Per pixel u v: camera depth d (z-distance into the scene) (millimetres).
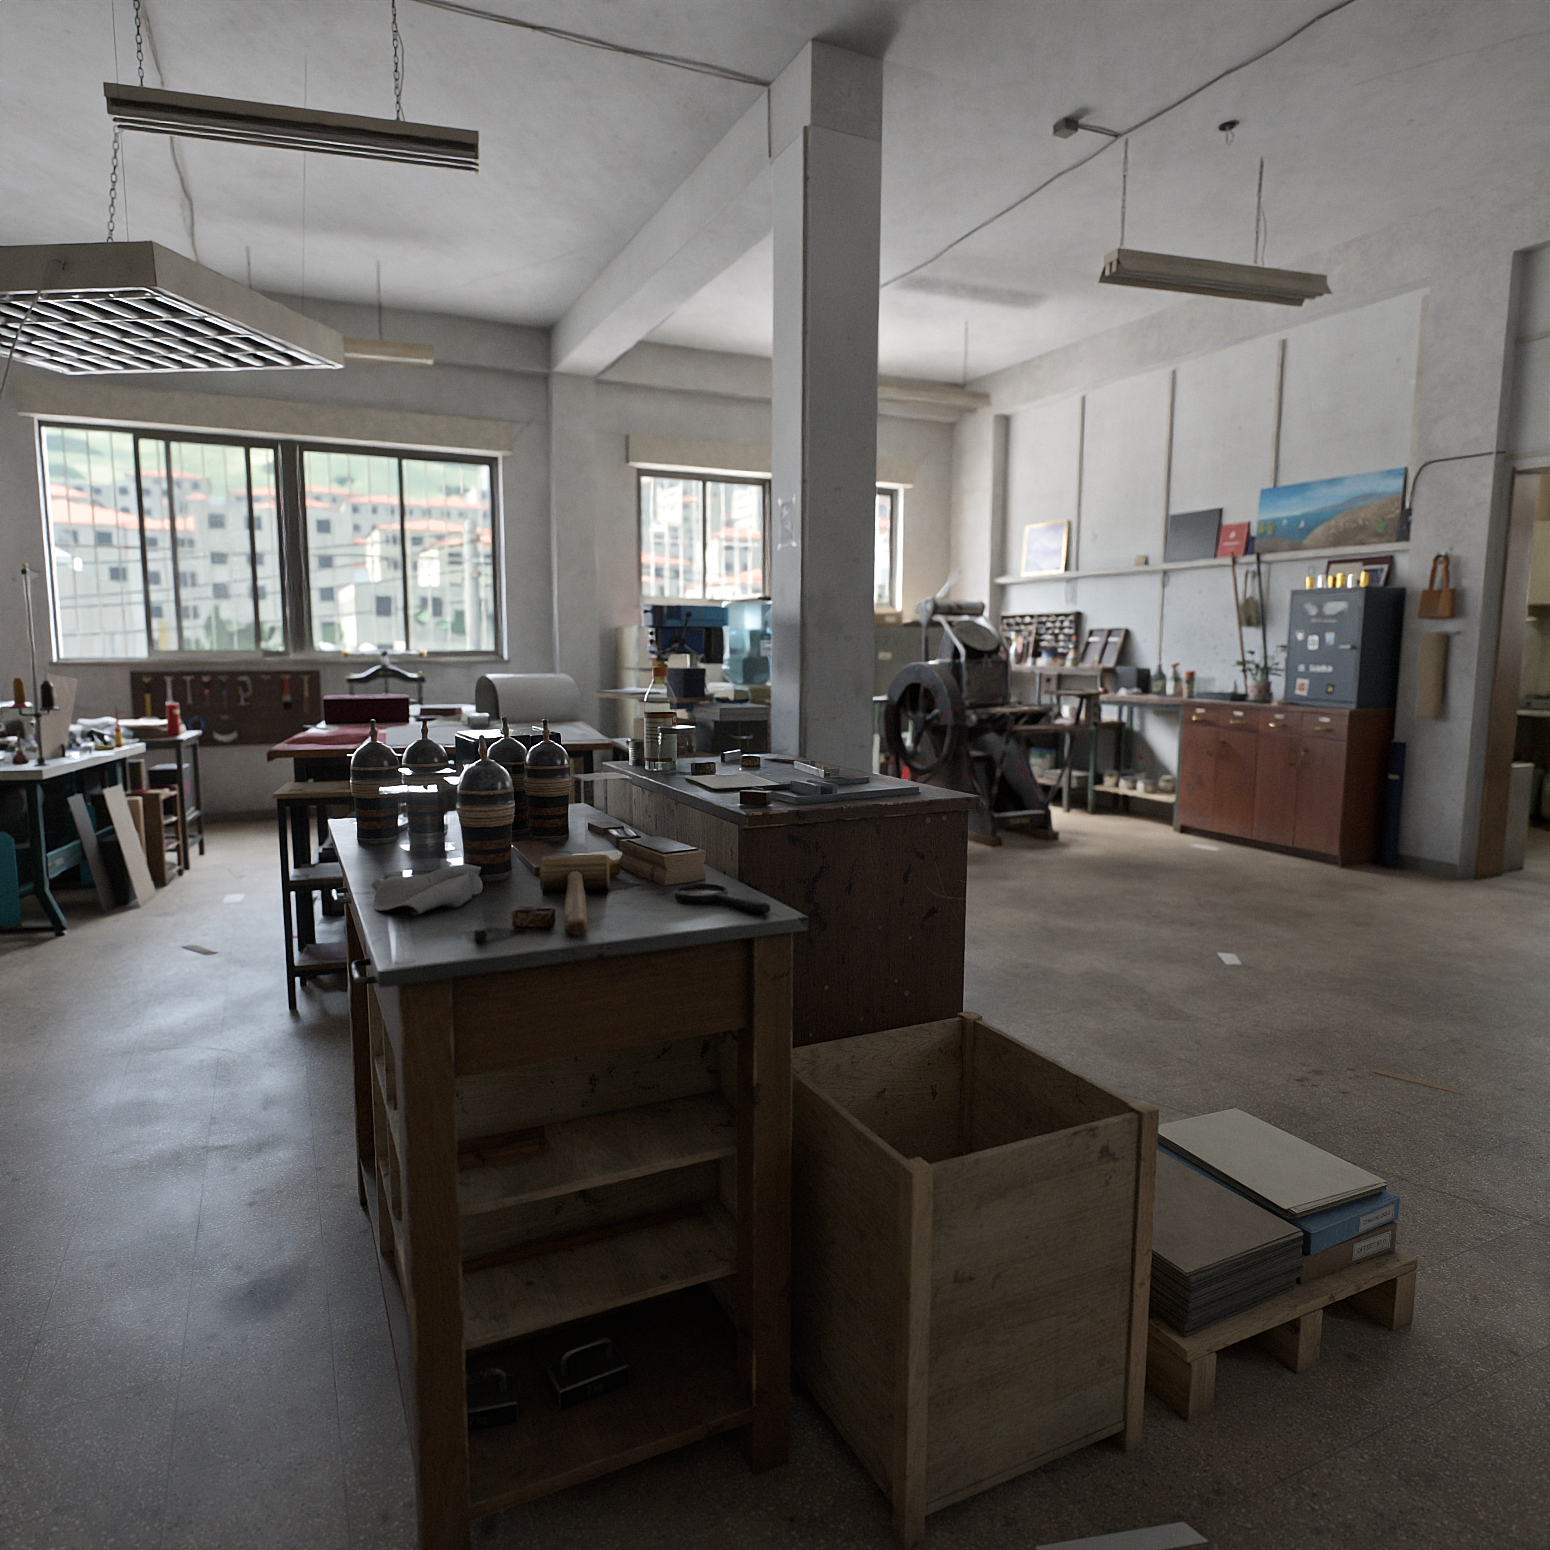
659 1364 1691
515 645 8179
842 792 2065
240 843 6681
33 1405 1760
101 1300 2041
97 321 3595
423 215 5806
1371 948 4435
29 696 6838
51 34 4085
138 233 6073
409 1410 1588
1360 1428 1716
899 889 1999
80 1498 1569
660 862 1710
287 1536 1503
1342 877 5790
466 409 7819
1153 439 7734
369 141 3753
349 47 4169
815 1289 1707
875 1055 1921
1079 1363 1599
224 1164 2574
